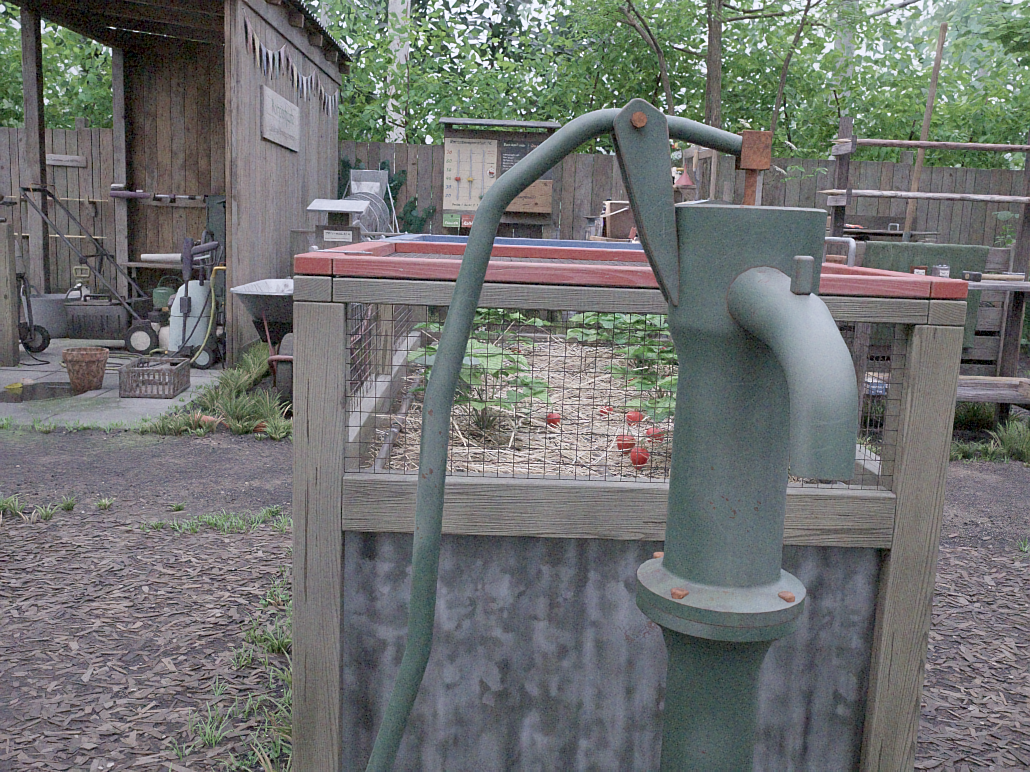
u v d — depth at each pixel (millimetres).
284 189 6541
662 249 786
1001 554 2950
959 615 2456
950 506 3457
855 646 1257
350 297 1151
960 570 2790
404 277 1152
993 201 4443
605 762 1280
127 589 2405
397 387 2052
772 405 784
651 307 1160
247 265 5617
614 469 1302
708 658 819
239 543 2776
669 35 9223
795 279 654
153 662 2032
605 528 1203
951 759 1776
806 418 594
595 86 9625
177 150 8636
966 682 2093
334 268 1148
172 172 8666
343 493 1190
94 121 9873
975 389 4424
